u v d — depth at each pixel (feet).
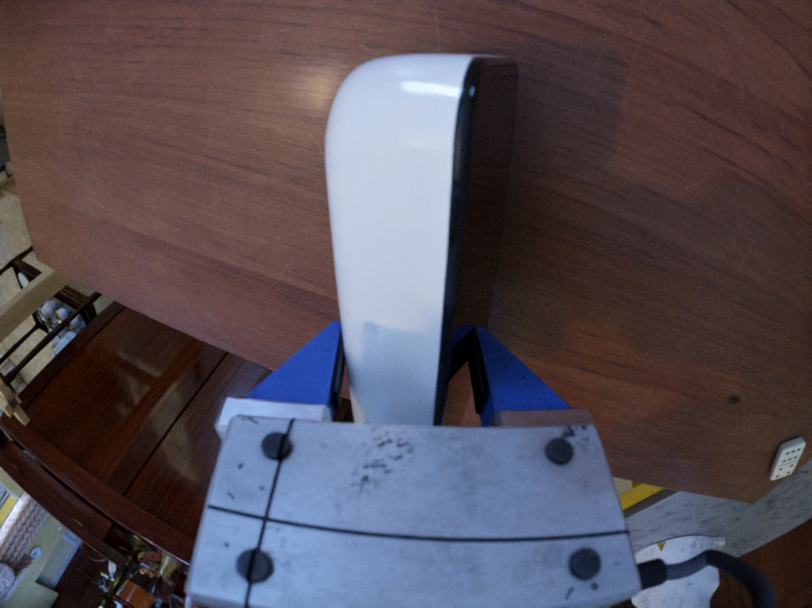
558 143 0.482
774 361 0.559
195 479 2.831
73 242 0.863
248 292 0.786
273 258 0.718
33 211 0.844
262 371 3.862
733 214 0.453
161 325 3.972
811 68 0.283
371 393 0.392
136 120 0.604
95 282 0.934
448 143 0.224
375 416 0.411
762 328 0.533
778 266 0.465
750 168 0.406
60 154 0.695
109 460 2.684
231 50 0.499
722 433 0.695
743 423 0.663
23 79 0.584
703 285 0.531
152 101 0.575
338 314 0.758
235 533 0.199
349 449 0.252
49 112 0.629
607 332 0.632
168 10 0.467
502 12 0.400
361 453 0.250
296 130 0.561
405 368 0.347
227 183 0.645
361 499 0.225
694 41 0.343
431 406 0.363
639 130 0.438
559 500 0.227
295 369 0.389
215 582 0.173
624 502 1.525
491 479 0.239
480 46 0.434
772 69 0.315
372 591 0.181
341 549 0.199
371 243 0.288
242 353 0.912
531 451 0.256
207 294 0.824
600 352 0.659
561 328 0.652
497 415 0.349
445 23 0.426
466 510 0.222
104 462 2.652
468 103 0.212
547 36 0.404
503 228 0.577
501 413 0.348
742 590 3.500
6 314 2.043
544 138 0.484
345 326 0.372
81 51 0.528
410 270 0.287
